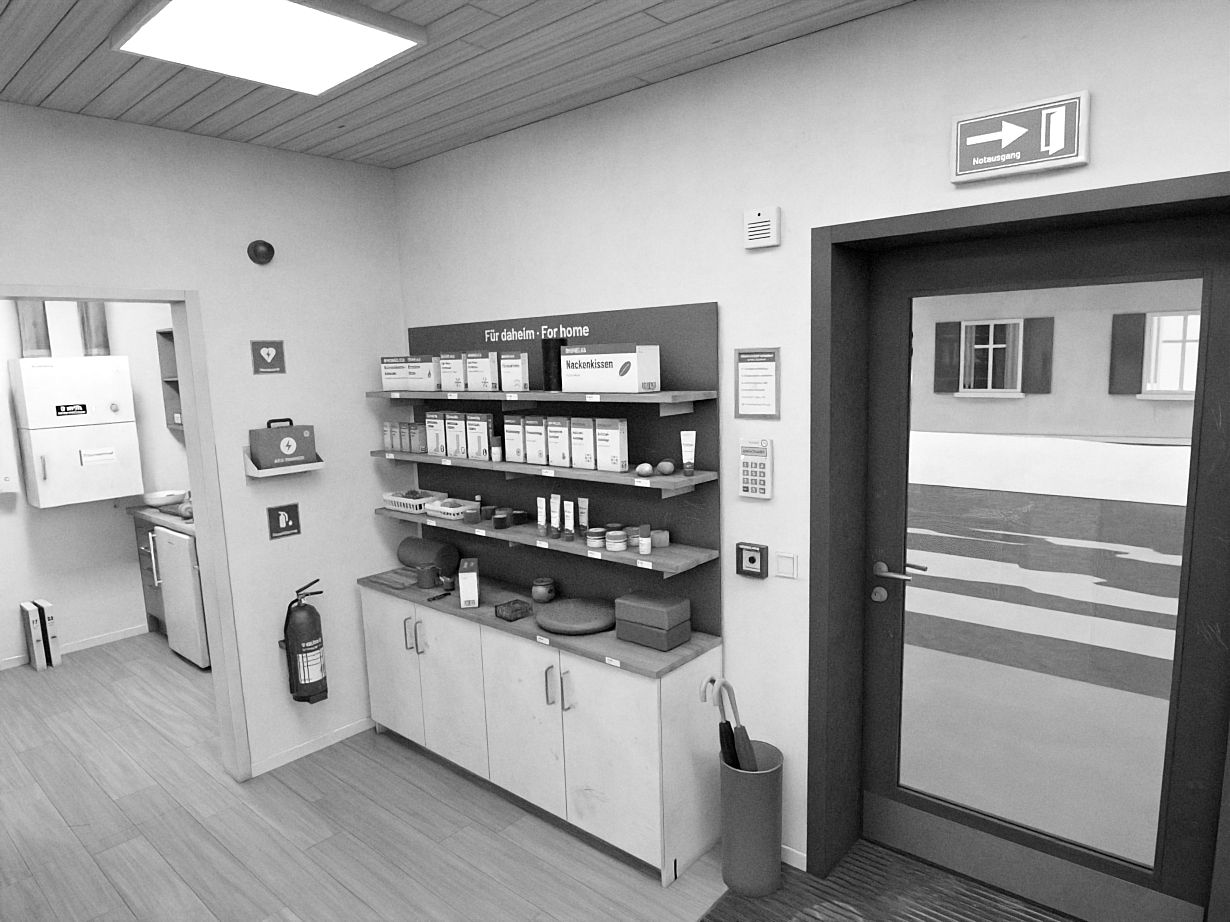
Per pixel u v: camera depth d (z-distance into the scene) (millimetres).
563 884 2642
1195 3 1679
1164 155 1756
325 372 3526
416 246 3668
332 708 3674
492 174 3256
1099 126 1832
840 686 2597
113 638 5174
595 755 2719
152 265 2949
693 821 2707
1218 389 1971
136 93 2544
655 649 2648
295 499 3461
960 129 1996
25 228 2635
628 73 2543
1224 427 1973
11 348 4638
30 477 4608
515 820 3024
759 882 2539
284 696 3486
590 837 2901
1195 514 2039
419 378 3394
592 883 2643
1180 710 2118
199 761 3542
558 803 2891
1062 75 1867
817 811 2599
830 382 2370
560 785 2869
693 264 2652
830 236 2305
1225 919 1858
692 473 2584
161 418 5313
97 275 2812
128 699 4238
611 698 2628
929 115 2084
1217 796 2084
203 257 3088
